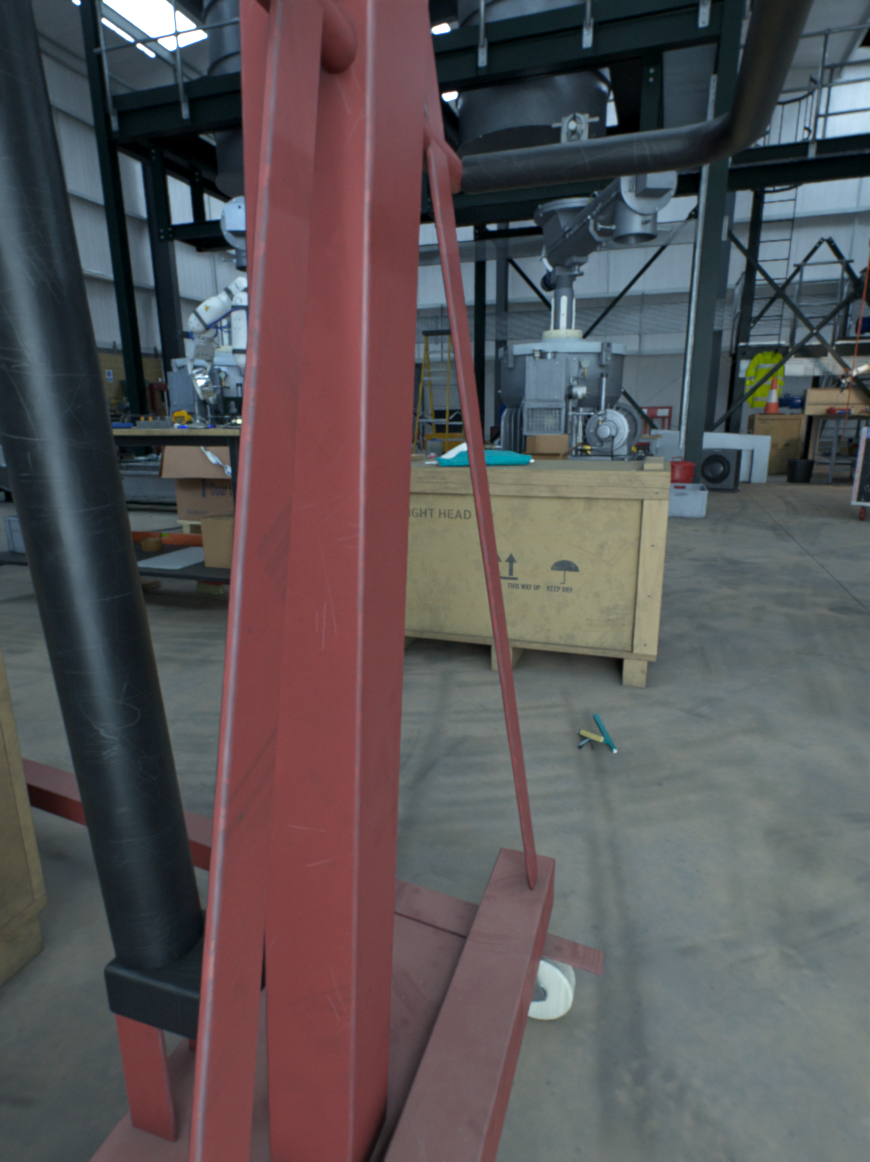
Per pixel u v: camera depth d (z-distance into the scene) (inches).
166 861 22.19
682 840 51.32
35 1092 32.59
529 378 192.77
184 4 332.08
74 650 19.84
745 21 459.21
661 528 74.85
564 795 57.49
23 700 77.88
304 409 15.37
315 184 14.03
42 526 19.01
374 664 17.39
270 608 10.62
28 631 103.21
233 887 9.85
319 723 17.41
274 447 10.64
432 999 29.44
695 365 237.39
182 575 102.45
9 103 16.97
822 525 194.95
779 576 134.31
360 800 17.76
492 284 620.97
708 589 124.77
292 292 11.06
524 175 19.48
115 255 301.43
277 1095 21.52
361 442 15.15
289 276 10.96
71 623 19.64
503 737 67.94
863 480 199.42
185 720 72.35
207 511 181.71
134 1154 23.40
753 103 14.71
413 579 87.07
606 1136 30.37
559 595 81.31
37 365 18.09
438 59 242.61
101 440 19.55
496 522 81.61
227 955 9.75
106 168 292.37
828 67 338.66
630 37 222.60
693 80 262.77
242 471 10.00
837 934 42.01
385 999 22.36
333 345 14.77
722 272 537.83
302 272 11.35
